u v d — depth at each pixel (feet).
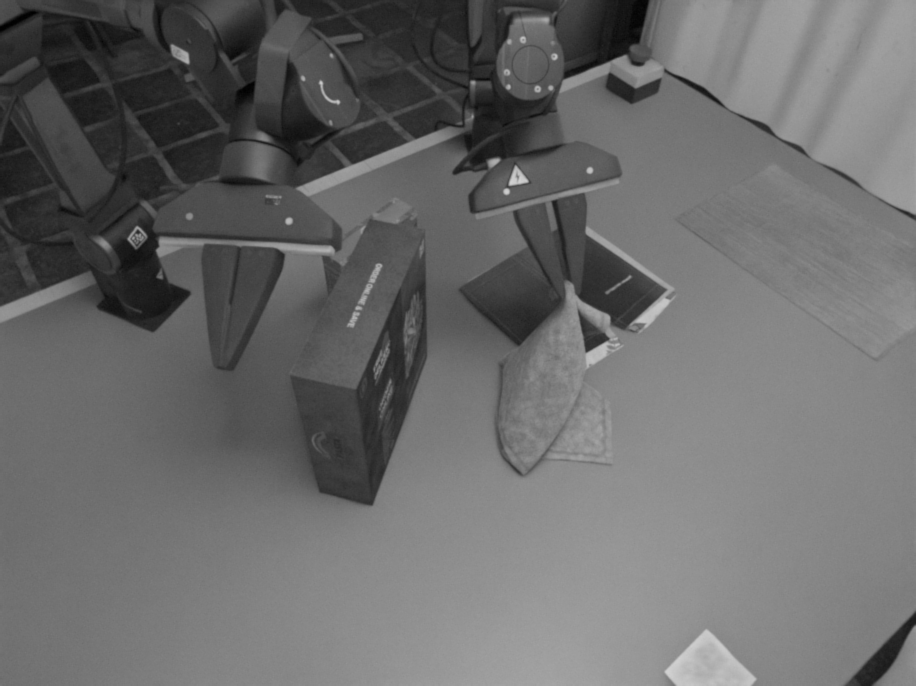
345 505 2.567
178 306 3.156
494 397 2.880
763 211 3.638
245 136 1.863
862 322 3.166
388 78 9.342
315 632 2.284
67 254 7.152
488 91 3.520
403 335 2.484
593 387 2.920
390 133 8.561
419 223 3.543
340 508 2.559
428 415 2.819
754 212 3.632
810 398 2.903
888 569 2.449
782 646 2.281
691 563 2.451
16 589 2.355
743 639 2.293
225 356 1.818
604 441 2.740
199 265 3.330
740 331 3.127
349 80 1.838
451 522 2.532
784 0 3.690
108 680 2.183
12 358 2.964
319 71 1.767
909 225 3.596
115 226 2.770
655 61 4.229
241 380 2.912
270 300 3.197
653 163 3.888
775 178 3.812
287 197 1.844
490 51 3.395
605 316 2.423
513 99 2.089
